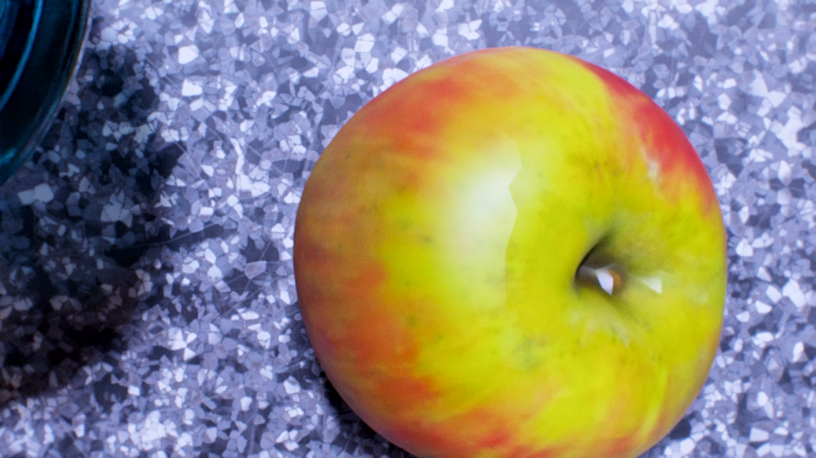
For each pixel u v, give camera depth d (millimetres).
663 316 250
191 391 304
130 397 304
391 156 241
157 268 302
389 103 250
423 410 242
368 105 257
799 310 301
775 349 302
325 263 247
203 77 299
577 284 247
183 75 299
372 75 299
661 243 249
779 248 301
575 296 242
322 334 252
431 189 235
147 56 299
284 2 298
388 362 240
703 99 298
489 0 297
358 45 298
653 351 247
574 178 236
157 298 302
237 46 298
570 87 243
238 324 303
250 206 301
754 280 301
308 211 255
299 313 302
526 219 234
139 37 299
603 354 239
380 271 238
